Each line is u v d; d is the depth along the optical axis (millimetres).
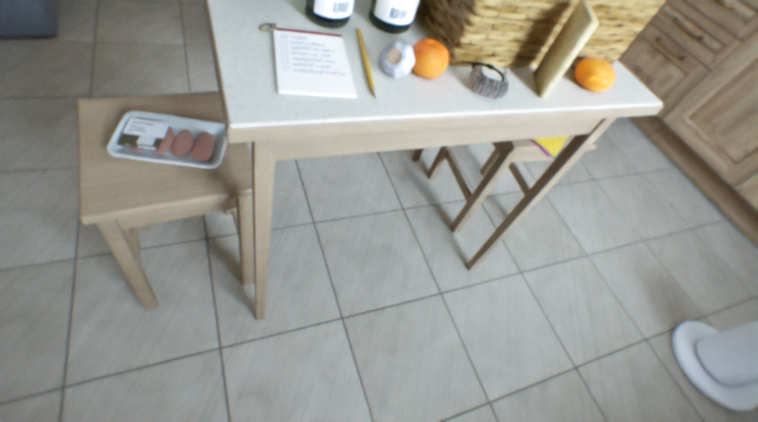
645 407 1177
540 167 1757
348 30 639
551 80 627
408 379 1065
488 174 1185
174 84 1533
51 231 1078
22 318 938
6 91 1325
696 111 1843
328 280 1186
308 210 1323
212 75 1615
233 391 949
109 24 1656
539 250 1457
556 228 1548
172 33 1719
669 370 1275
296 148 579
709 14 1749
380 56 568
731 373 1221
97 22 1646
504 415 1065
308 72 539
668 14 1895
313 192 1373
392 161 1557
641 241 1623
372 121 523
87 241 1084
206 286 1088
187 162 746
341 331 1102
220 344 1009
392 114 534
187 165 746
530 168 1736
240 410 929
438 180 1554
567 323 1292
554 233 1529
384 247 1305
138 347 958
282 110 489
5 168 1158
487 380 1114
